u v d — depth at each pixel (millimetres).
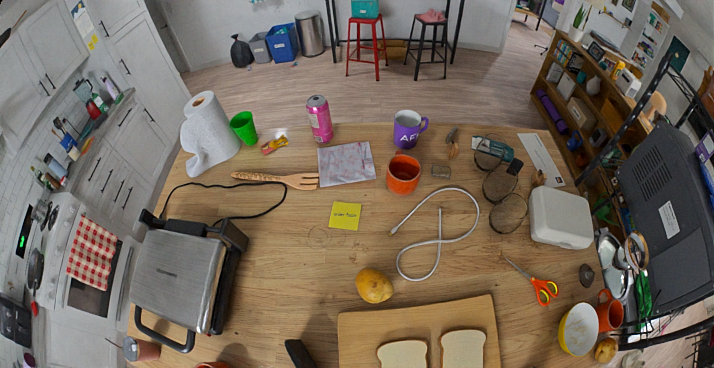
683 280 188
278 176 716
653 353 712
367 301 501
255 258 601
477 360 417
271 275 577
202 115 607
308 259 596
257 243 622
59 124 826
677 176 245
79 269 807
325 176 713
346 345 469
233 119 740
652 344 227
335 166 730
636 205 414
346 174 713
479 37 2677
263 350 481
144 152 1578
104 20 797
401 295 540
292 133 819
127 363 1059
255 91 2500
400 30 2736
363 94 2318
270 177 714
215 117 646
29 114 459
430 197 666
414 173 670
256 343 490
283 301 543
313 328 509
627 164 447
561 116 1958
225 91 2584
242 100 2435
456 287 538
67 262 737
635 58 1845
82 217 884
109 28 881
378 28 2727
